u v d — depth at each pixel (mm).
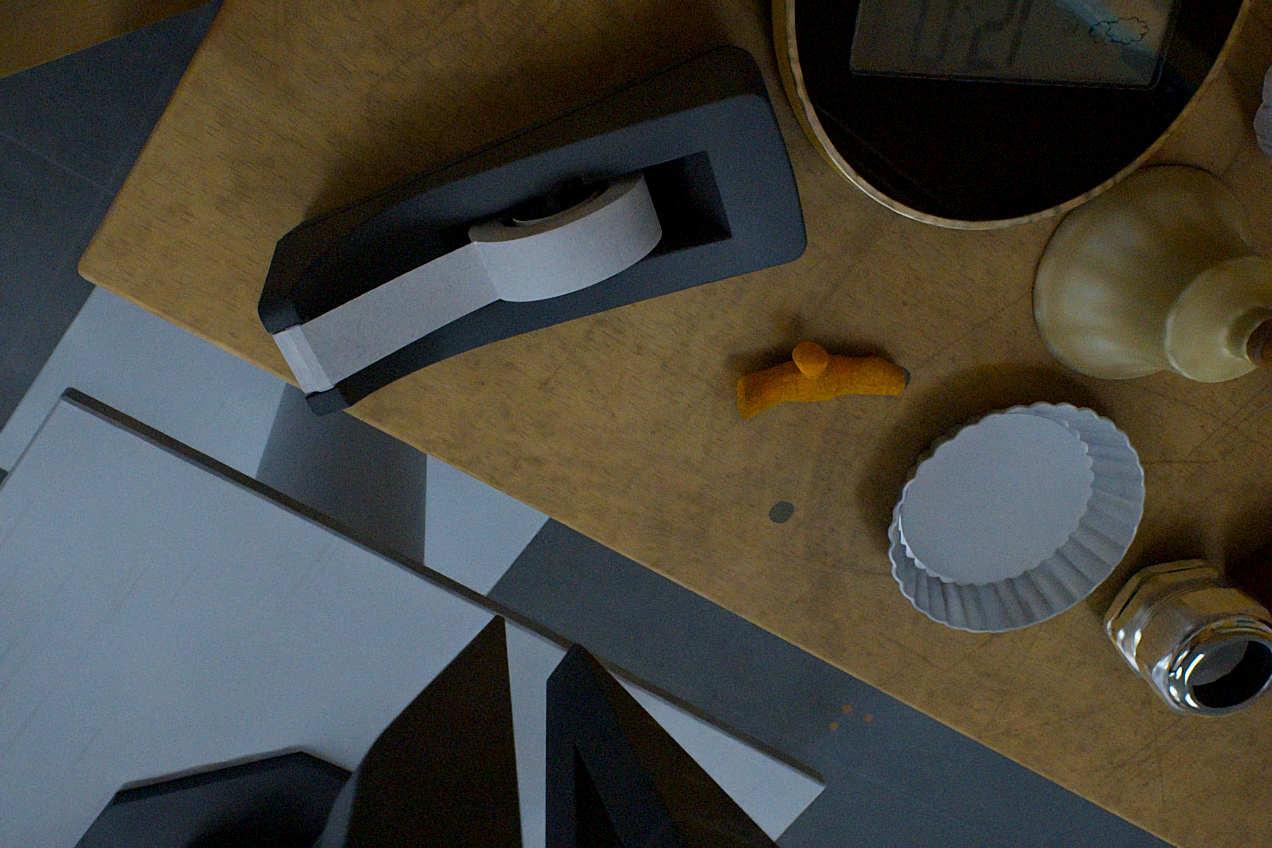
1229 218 383
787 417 405
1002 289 398
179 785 516
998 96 343
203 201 337
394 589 497
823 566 438
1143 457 442
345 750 531
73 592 470
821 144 340
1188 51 348
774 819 601
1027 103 346
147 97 1034
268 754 524
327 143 336
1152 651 436
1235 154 391
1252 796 540
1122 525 436
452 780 120
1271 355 331
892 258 385
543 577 1339
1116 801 526
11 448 1142
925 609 432
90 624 478
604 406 390
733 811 147
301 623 496
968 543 444
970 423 410
